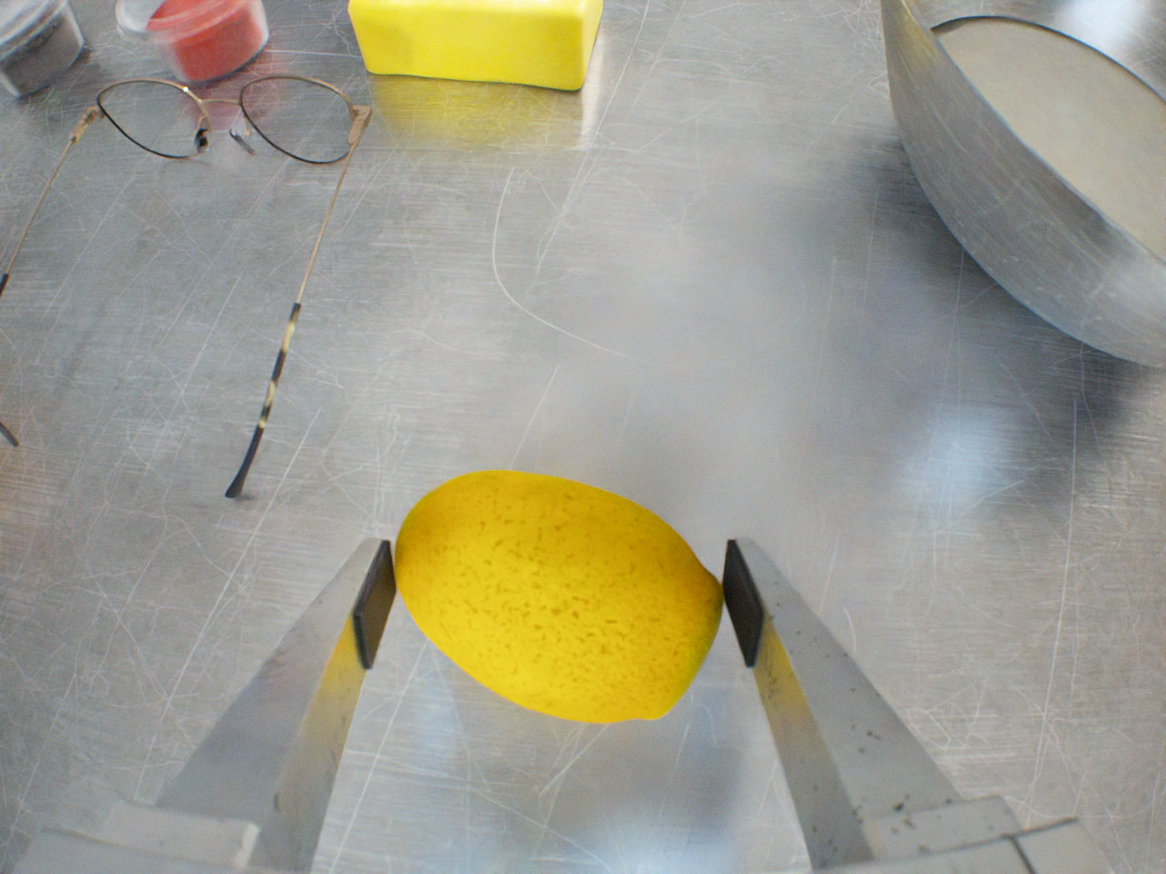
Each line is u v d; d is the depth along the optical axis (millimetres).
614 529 168
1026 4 261
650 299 251
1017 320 252
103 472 226
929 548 220
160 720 197
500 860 187
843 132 283
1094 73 256
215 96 290
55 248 261
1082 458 232
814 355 244
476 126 280
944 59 158
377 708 202
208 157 277
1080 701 202
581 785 195
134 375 239
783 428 235
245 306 249
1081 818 188
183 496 224
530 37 262
